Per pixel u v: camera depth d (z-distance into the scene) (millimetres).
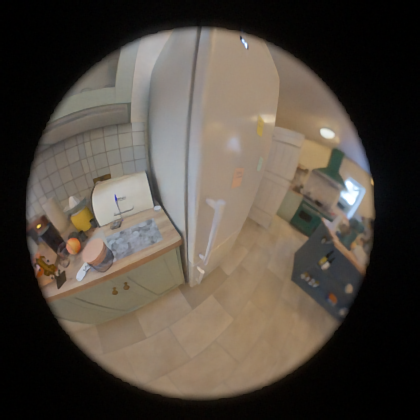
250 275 1030
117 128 338
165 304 710
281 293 752
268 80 120
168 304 717
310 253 754
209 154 191
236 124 185
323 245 542
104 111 143
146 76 211
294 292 702
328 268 427
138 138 471
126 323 428
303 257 884
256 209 1878
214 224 264
